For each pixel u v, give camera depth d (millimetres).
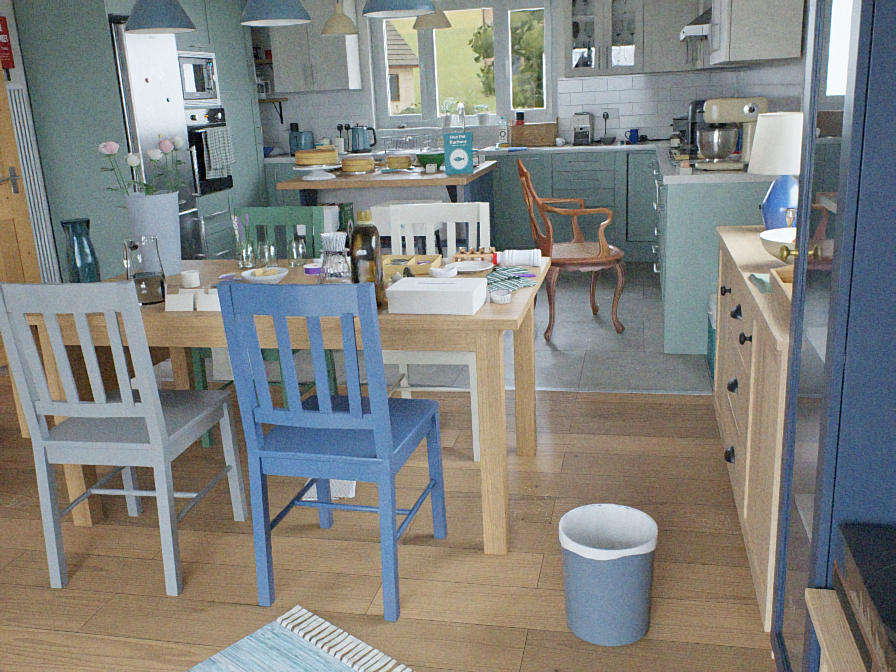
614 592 2074
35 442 2437
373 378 2107
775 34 3928
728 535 2626
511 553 2587
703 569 2450
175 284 3002
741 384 2558
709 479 3003
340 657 2145
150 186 3072
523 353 3154
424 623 2266
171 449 2429
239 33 6655
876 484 1439
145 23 2657
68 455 2440
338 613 2329
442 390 3447
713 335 3930
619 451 3271
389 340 2484
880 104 1279
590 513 2262
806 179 1662
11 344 2322
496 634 2204
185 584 2509
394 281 2810
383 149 7493
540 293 5880
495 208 6829
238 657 2158
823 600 1462
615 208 6629
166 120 5517
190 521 2890
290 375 2169
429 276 2918
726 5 3971
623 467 3132
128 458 2406
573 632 2182
